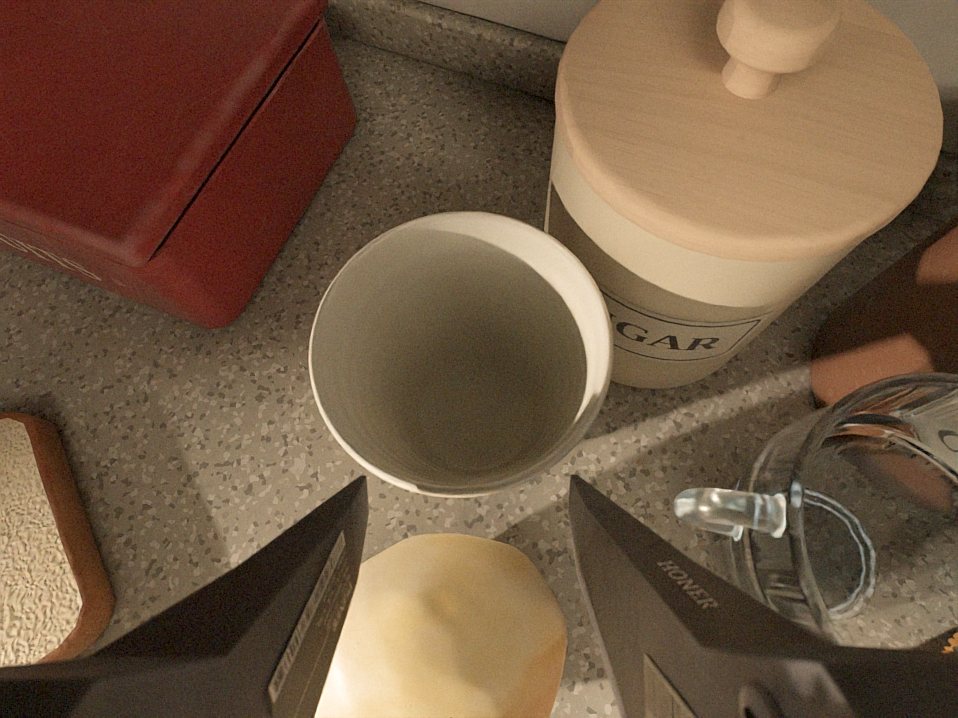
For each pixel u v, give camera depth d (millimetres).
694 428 218
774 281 137
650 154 128
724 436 217
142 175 179
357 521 111
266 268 243
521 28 258
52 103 192
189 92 192
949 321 151
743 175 125
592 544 104
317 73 230
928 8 185
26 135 186
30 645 184
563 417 160
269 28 202
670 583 80
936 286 157
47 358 237
